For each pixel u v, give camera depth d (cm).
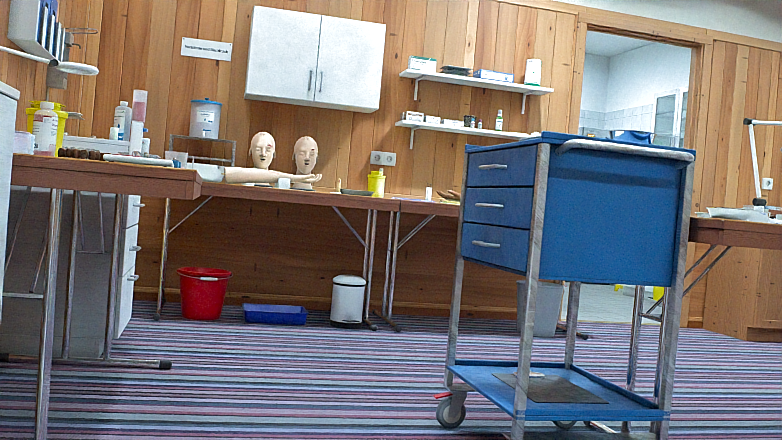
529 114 500.4
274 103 459.0
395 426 234.0
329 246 470.8
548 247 187.2
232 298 456.1
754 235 186.8
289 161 462.5
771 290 488.3
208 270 415.4
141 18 437.5
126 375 265.5
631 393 212.2
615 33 518.9
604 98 915.4
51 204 159.7
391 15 474.5
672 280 195.7
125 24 435.5
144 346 316.4
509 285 501.8
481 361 242.2
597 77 912.0
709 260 536.3
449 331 238.9
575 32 506.4
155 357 298.0
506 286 501.3
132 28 436.5
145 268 443.9
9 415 207.9
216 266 454.2
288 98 437.0
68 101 394.9
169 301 447.0
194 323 382.4
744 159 544.2
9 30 269.2
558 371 243.5
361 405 255.1
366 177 474.8
